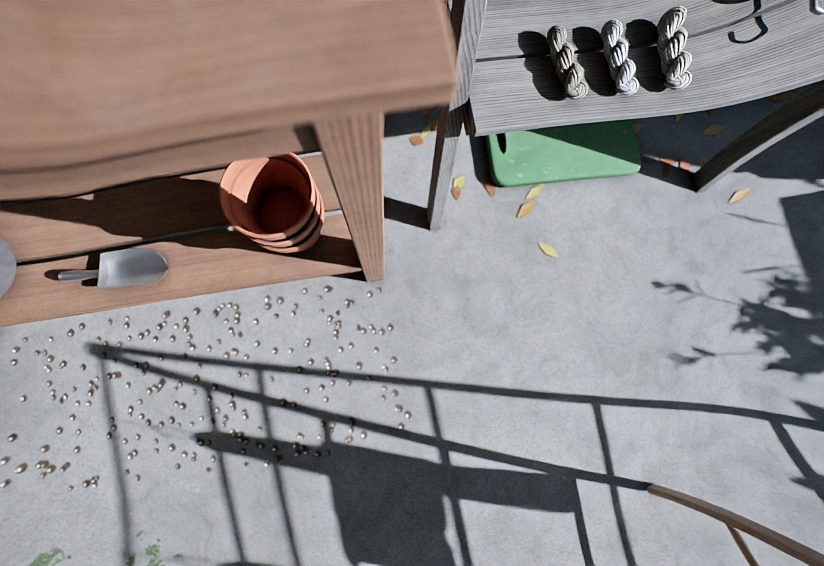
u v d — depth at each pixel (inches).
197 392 40.22
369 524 39.03
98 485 39.01
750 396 40.86
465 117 26.91
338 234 33.38
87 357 40.42
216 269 32.93
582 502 39.48
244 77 7.20
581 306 41.70
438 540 38.93
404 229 42.36
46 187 11.35
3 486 39.01
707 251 42.56
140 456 39.39
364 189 15.42
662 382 40.92
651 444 40.19
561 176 42.09
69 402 39.88
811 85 44.67
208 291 32.72
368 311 41.35
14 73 7.14
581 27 26.40
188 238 33.18
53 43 7.22
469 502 39.39
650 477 39.81
